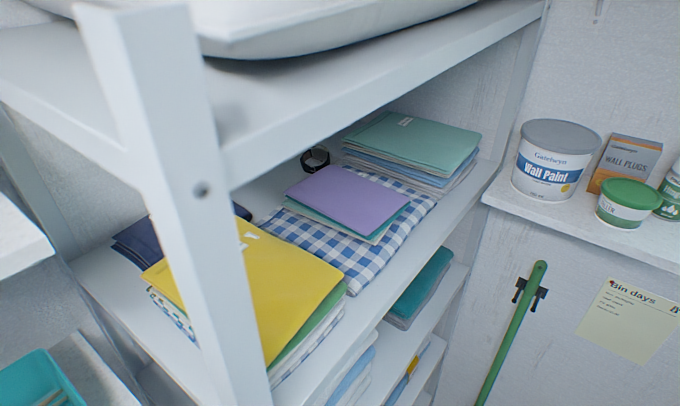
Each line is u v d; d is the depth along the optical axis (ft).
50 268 1.907
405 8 1.144
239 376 0.931
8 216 1.077
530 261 3.058
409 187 2.470
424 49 1.192
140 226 2.032
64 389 1.779
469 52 1.431
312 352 1.522
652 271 2.525
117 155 0.684
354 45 1.231
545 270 2.949
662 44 1.974
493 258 3.267
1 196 1.157
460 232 3.354
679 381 2.765
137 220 2.200
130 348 2.458
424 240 2.072
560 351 3.293
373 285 1.809
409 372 3.554
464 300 3.715
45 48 1.192
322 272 1.557
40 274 1.879
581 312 2.991
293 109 0.793
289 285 1.500
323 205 2.017
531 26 2.243
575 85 2.297
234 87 0.903
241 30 0.624
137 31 0.463
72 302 2.064
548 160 2.088
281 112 0.780
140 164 0.600
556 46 2.264
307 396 1.380
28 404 1.765
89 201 1.942
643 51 2.033
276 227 2.031
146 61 0.485
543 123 2.281
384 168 2.529
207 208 0.655
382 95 1.023
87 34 0.498
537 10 2.012
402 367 2.615
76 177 1.851
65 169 1.799
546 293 3.084
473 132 2.637
